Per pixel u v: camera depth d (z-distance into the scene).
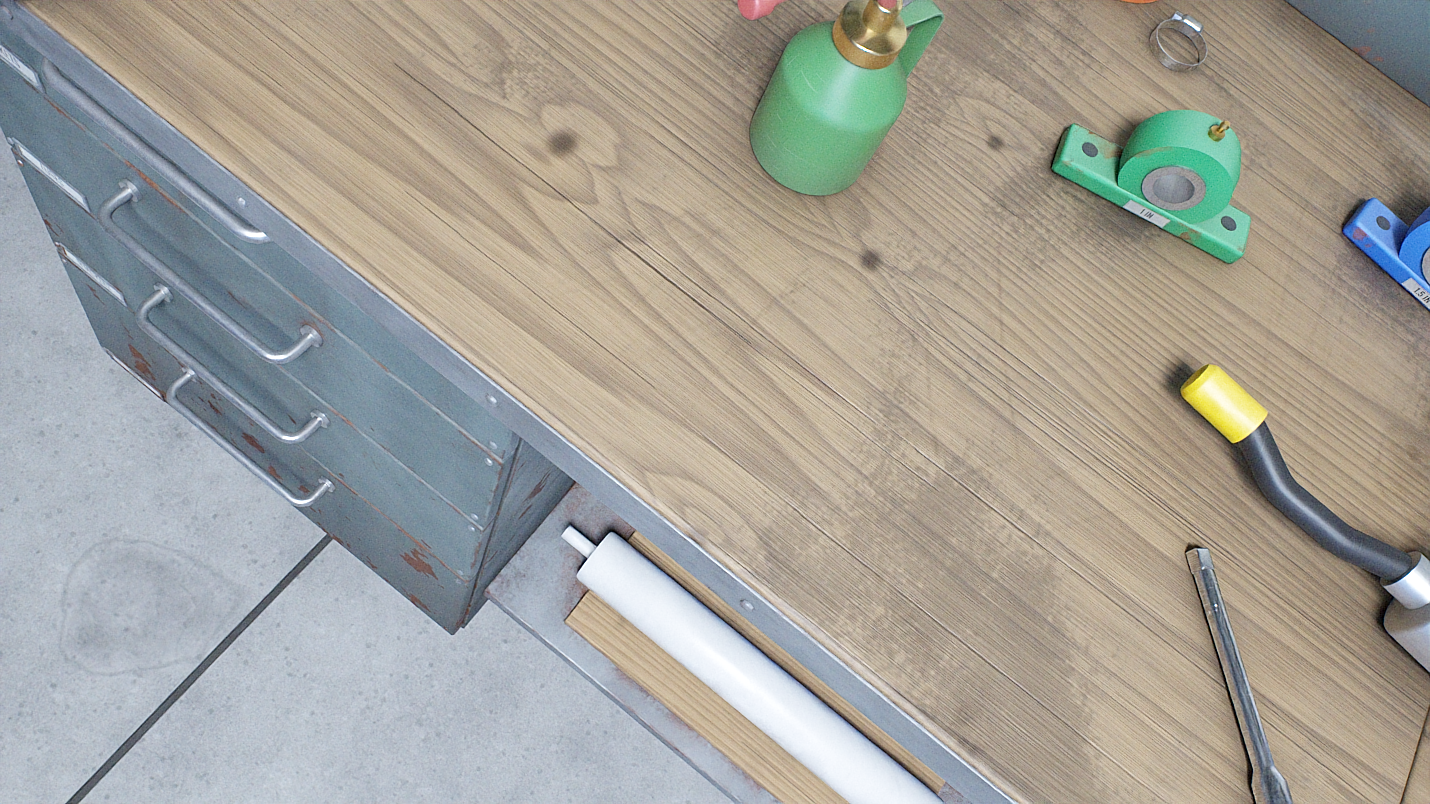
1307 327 0.762
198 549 1.357
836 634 0.582
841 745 1.187
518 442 0.808
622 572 1.206
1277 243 0.789
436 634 1.385
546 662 1.404
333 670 1.338
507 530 1.059
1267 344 0.746
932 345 0.676
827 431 0.632
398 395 0.832
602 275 0.638
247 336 0.828
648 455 0.597
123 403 1.407
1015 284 0.713
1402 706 0.653
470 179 0.642
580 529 1.280
